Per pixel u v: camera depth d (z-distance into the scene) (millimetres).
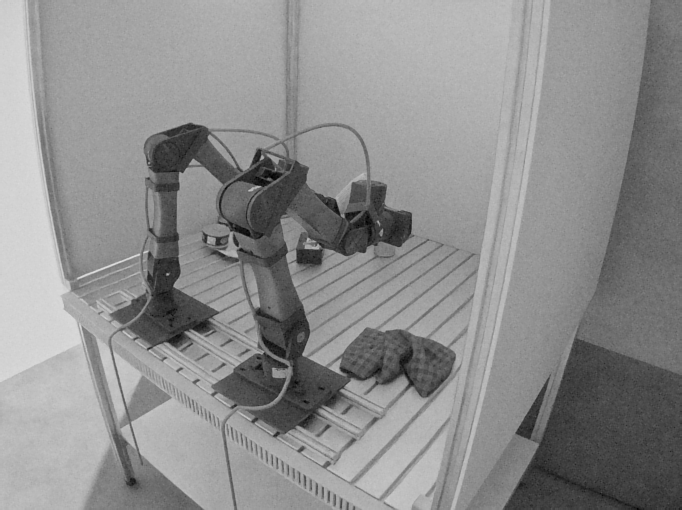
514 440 1622
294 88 1792
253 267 818
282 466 825
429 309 1273
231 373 964
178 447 1534
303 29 1693
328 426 894
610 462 1591
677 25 1070
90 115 1223
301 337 891
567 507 1614
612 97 768
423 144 1571
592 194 819
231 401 928
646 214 1291
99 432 1854
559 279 755
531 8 393
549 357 935
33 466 1638
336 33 1620
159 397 2083
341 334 1153
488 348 534
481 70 1375
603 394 1538
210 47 1468
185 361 998
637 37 917
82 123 1211
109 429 1503
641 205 1292
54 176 1162
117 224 1394
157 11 1278
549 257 635
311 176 1898
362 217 975
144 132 1378
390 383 1000
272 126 1794
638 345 1418
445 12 1375
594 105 642
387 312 1248
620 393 1499
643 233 1312
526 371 751
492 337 528
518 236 474
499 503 1380
